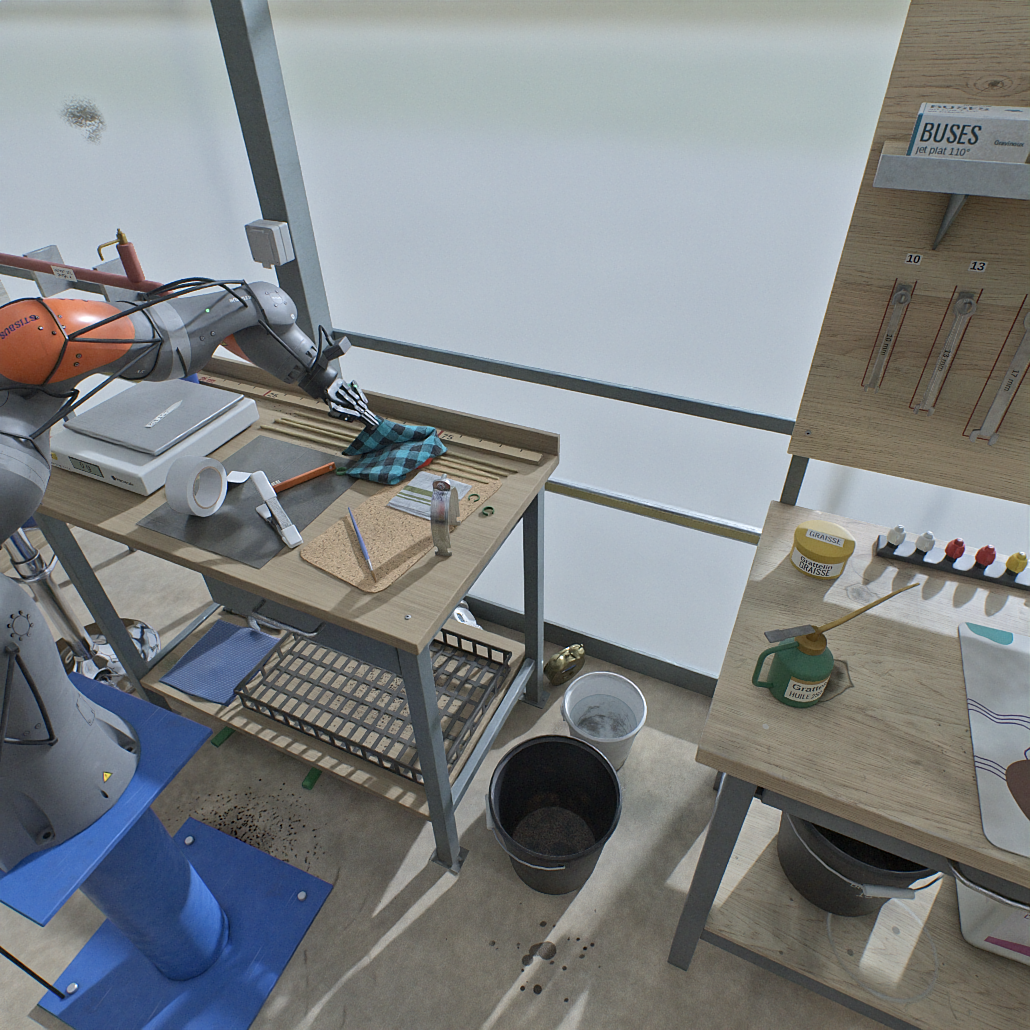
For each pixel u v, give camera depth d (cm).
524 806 171.3
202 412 151.3
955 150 77.5
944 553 116.8
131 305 111.6
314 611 116.5
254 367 175.4
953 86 84.2
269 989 144.5
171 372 117.5
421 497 137.7
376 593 117.8
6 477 91.5
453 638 194.6
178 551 127.4
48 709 94.6
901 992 122.1
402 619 113.0
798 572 115.6
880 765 87.7
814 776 86.7
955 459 110.1
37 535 224.7
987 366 100.4
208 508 134.2
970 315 94.7
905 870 130.9
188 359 118.2
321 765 164.3
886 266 98.5
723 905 133.9
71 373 101.6
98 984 145.8
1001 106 79.5
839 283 102.4
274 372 134.6
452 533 129.9
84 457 141.6
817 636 89.3
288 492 140.9
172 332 114.6
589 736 169.1
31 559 183.8
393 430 145.1
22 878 97.3
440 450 146.9
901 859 133.9
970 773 86.6
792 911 132.8
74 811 101.0
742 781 99.9
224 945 150.6
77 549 158.7
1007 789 84.5
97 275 189.8
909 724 92.3
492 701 177.5
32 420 100.2
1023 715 92.7
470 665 186.9
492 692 179.8
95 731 104.4
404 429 146.2
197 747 113.7
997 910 119.1
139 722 117.2
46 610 194.3
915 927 130.2
